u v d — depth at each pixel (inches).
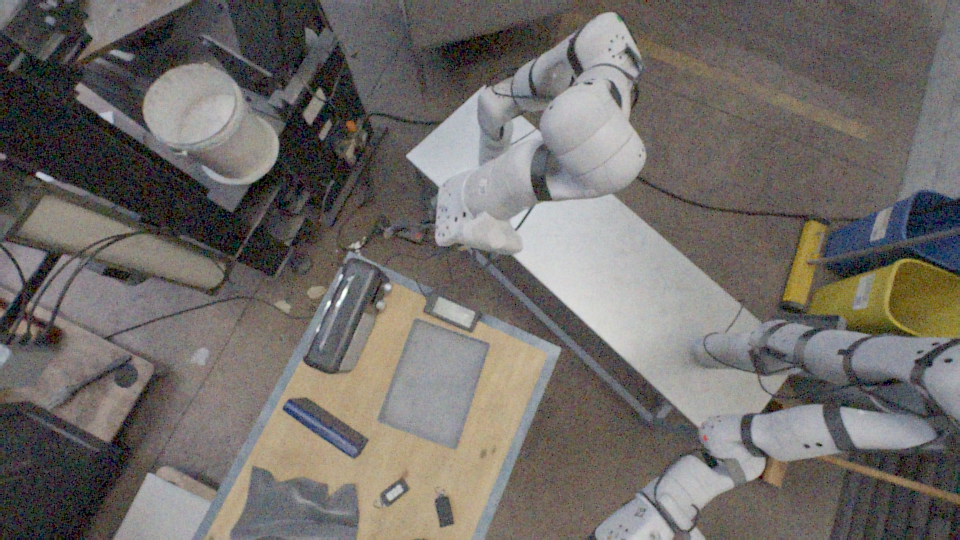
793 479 64.01
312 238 71.18
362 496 37.18
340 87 58.40
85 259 31.63
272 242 54.80
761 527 62.50
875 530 56.79
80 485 53.53
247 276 69.60
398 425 37.98
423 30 62.61
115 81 51.89
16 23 22.10
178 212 40.74
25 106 26.12
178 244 42.31
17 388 59.89
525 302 63.98
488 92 37.73
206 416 64.75
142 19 43.77
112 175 33.11
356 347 36.51
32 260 69.66
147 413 64.72
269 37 37.91
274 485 36.45
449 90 77.72
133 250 37.29
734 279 70.69
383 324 40.49
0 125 25.37
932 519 51.31
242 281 69.40
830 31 81.76
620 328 46.18
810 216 70.95
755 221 73.00
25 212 28.00
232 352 66.90
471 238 18.70
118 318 67.80
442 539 36.53
